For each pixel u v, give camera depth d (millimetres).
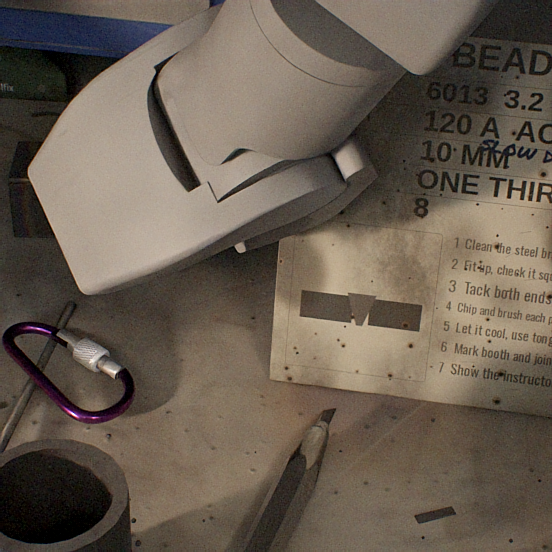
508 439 655
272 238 601
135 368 687
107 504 539
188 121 518
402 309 657
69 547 495
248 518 610
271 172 517
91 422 645
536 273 639
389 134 625
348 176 522
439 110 617
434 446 649
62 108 887
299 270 657
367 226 643
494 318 651
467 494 625
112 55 650
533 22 596
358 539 602
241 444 647
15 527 550
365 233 645
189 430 653
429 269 647
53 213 566
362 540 601
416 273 649
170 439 648
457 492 626
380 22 395
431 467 638
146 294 735
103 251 548
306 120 468
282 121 471
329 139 489
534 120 612
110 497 533
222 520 608
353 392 678
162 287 741
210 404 668
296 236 651
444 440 653
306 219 579
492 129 617
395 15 390
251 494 621
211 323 717
